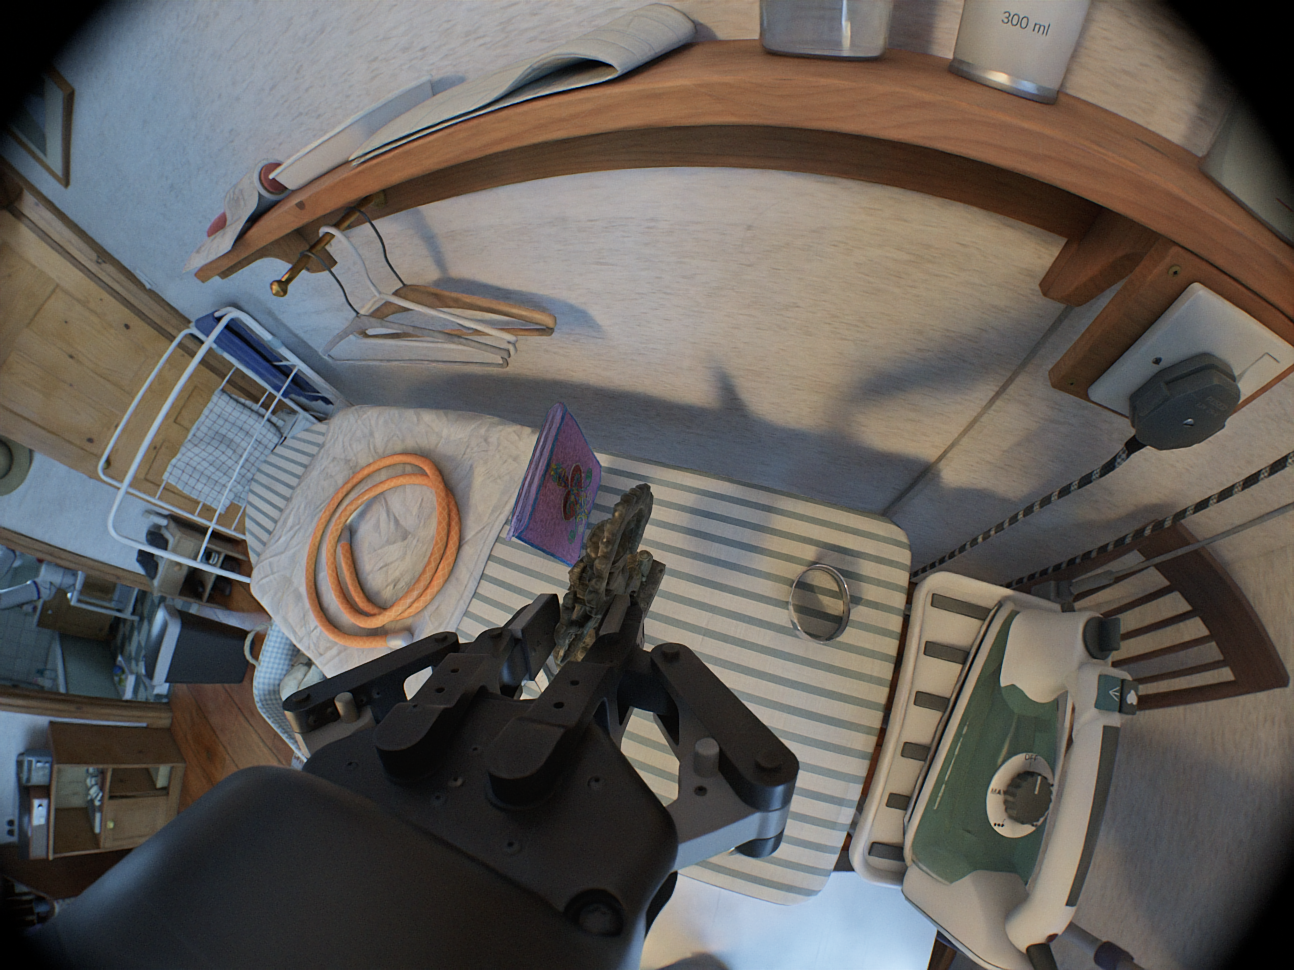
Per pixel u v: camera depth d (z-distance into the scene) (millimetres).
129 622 1914
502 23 161
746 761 64
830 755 272
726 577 346
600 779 63
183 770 1273
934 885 178
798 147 200
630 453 828
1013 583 336
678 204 294
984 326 271
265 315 699
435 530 426
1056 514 436
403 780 59
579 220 339
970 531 592
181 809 1189
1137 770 341
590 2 143
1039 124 61
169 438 1267
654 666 104
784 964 233
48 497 764
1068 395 274
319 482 510
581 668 93
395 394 942
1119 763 388
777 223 279
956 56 82
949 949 524
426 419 491
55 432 709
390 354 734
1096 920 257
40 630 1316
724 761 68
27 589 1009
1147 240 92
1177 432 96
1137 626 454
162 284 638
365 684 90
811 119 100
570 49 100
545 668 337
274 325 739
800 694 296
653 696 106
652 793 62
